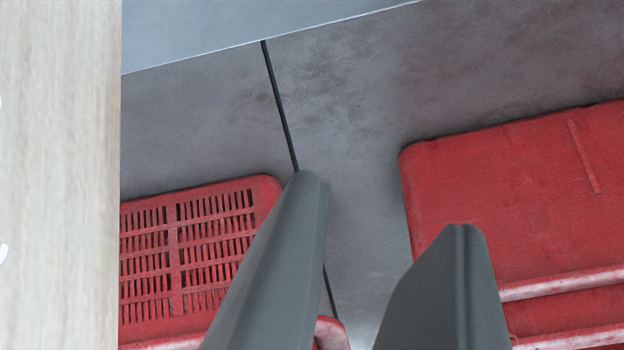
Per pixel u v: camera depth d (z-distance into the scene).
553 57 1.472
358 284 2.015
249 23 0.265
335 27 1.425
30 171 0.187
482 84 1.522
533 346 1.348
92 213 0.195
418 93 1.539
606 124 1.516
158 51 0.274
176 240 1.675
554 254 1.429
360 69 1.496
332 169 1.700
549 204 1.476
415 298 0.093
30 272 0.178
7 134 0.187
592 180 1.469
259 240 0.092
